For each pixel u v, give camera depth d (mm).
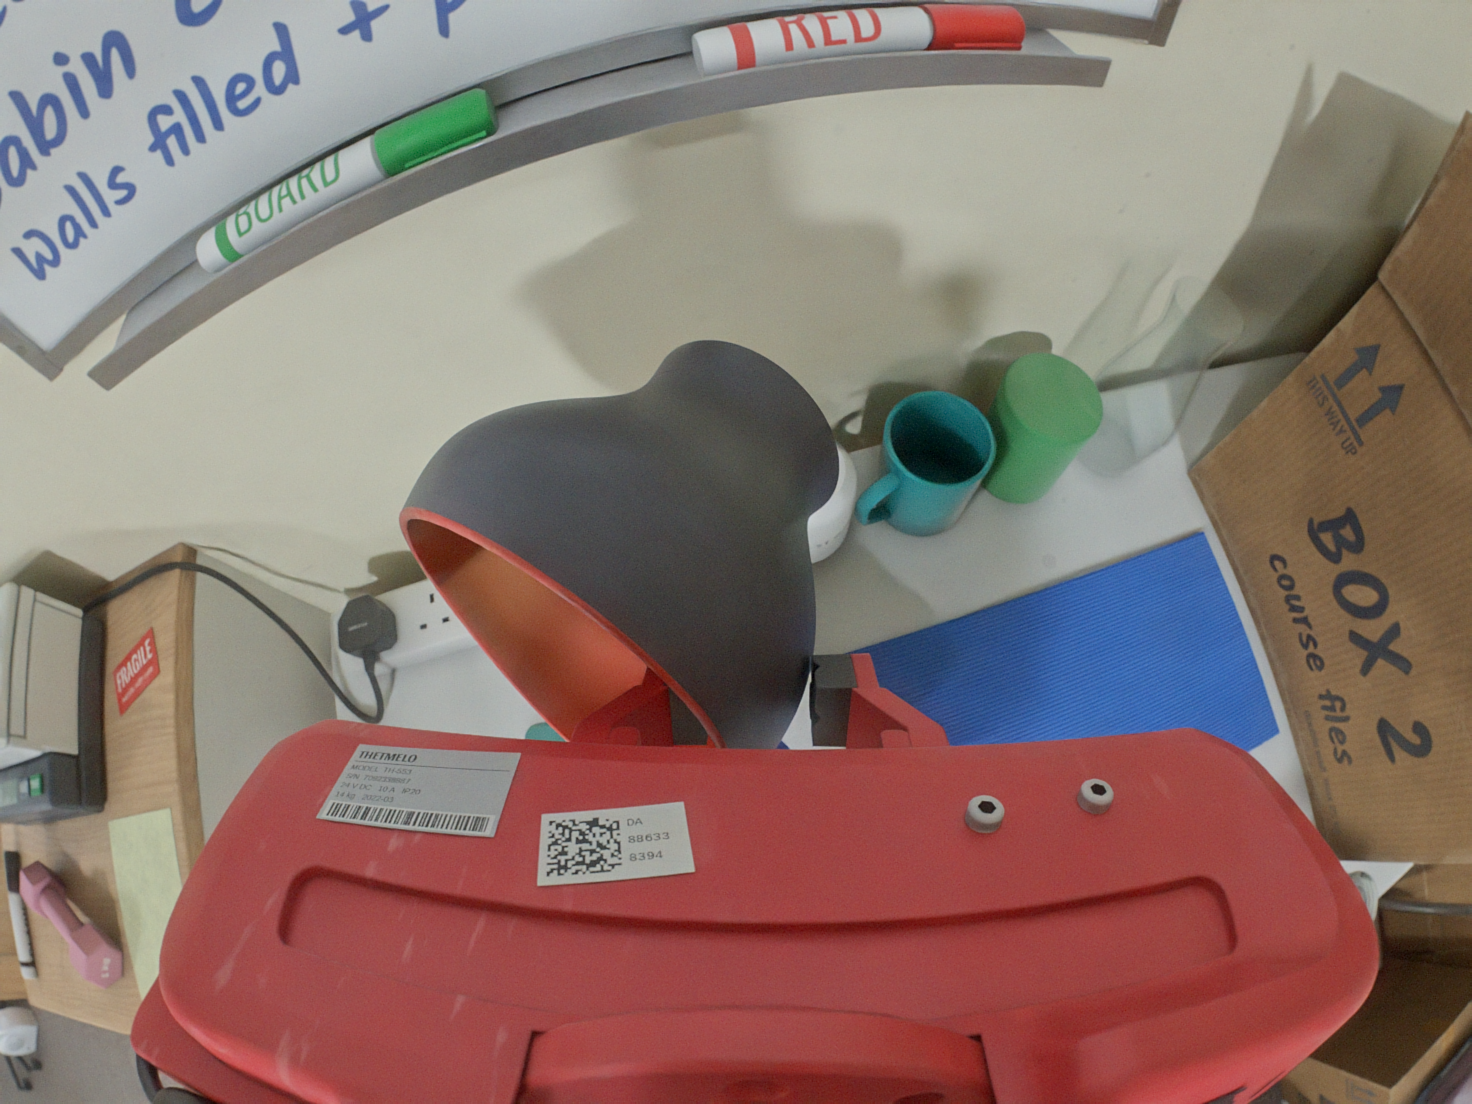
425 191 174
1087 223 360
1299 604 403
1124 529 503
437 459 136
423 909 75
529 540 115
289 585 497
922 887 80
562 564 115
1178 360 583
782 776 102
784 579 142
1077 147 293
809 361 447
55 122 87
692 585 122
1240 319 522
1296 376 347
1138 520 505
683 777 101
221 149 149
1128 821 88
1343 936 52
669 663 120
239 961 56
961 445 481
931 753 107
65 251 135
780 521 151
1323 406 330
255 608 454
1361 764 344
